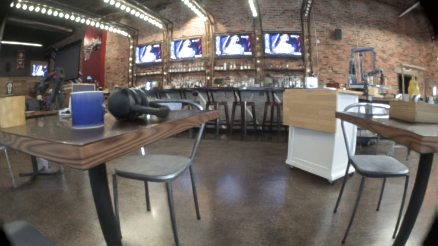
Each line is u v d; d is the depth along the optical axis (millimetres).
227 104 5234
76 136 283
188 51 8157
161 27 8115
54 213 1172
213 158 2935
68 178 1898
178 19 8469
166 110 552
